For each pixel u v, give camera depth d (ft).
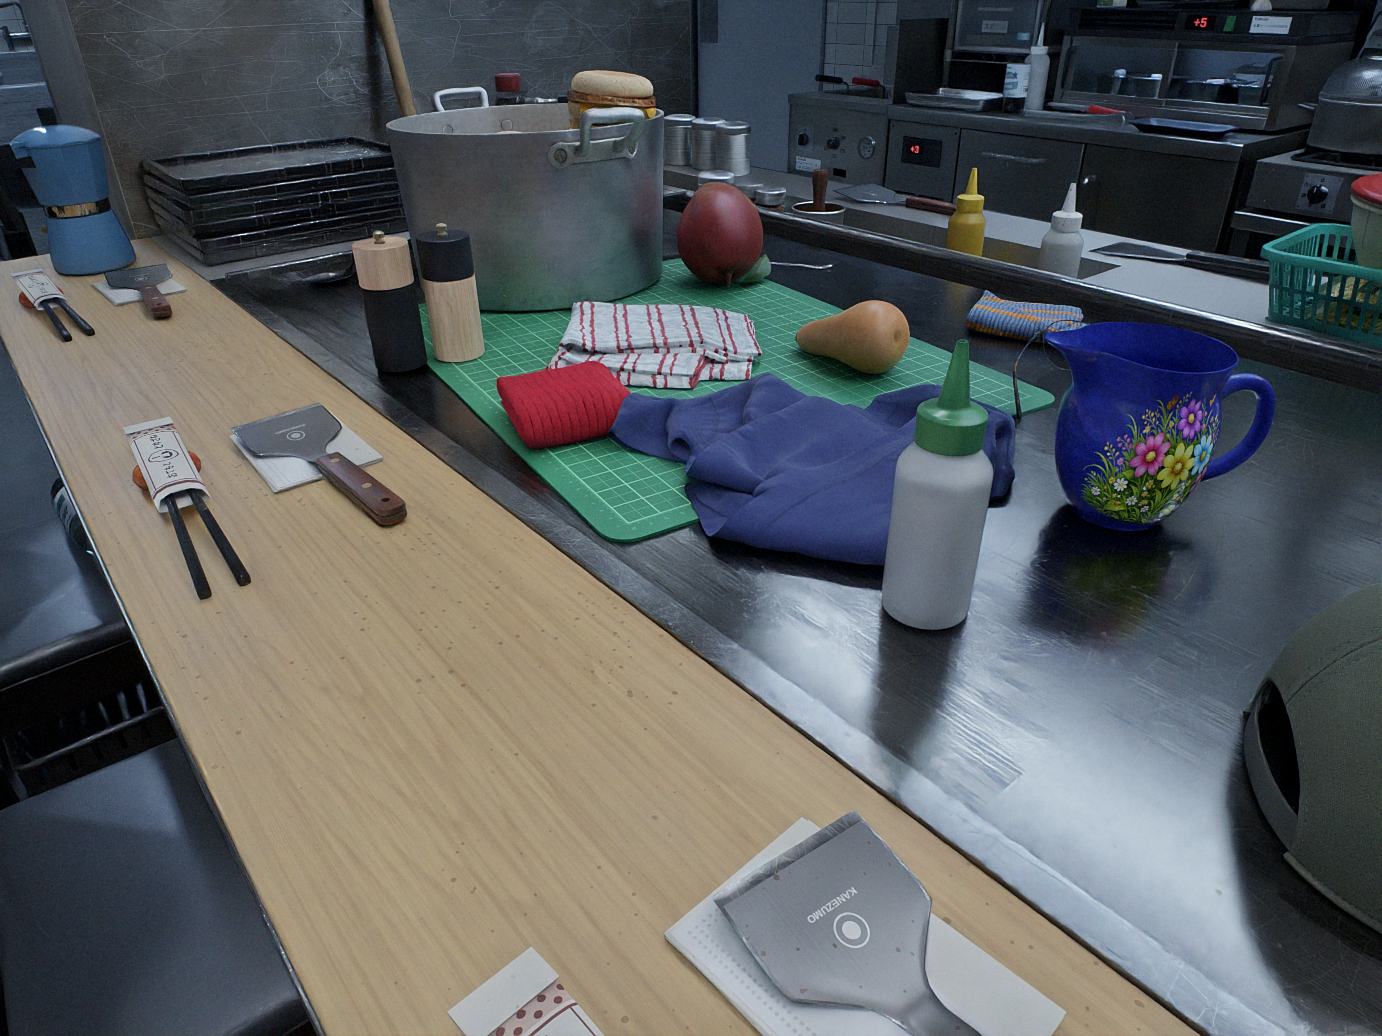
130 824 2.588
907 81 9.347
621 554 1.942
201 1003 2.132
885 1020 1.033
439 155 3.095
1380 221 2.820
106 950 2.246
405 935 1.149
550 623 1.713
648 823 1.301
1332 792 1.167
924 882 1.208
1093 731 1.465
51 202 3.756
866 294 3.536
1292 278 3.038
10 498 8.044
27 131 3.671
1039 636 1.681
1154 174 7.527
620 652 1.636
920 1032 1.014
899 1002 1.048
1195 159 7.242
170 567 1.895
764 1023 1.033
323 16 4.638
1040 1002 1.049
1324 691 1.221
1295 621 1.707
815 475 2.034
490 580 1.840
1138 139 7.493
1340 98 6.503
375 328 2.786
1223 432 2.428
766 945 1.090
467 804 1.335
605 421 2.361
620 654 1.631
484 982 1.093
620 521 2.045
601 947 1.132
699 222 3.434
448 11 5.024
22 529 4.077
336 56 4.752
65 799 2.683
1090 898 1.174
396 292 2.733
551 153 3.045
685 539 1.991
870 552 1.851
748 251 3.479
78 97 4.463
